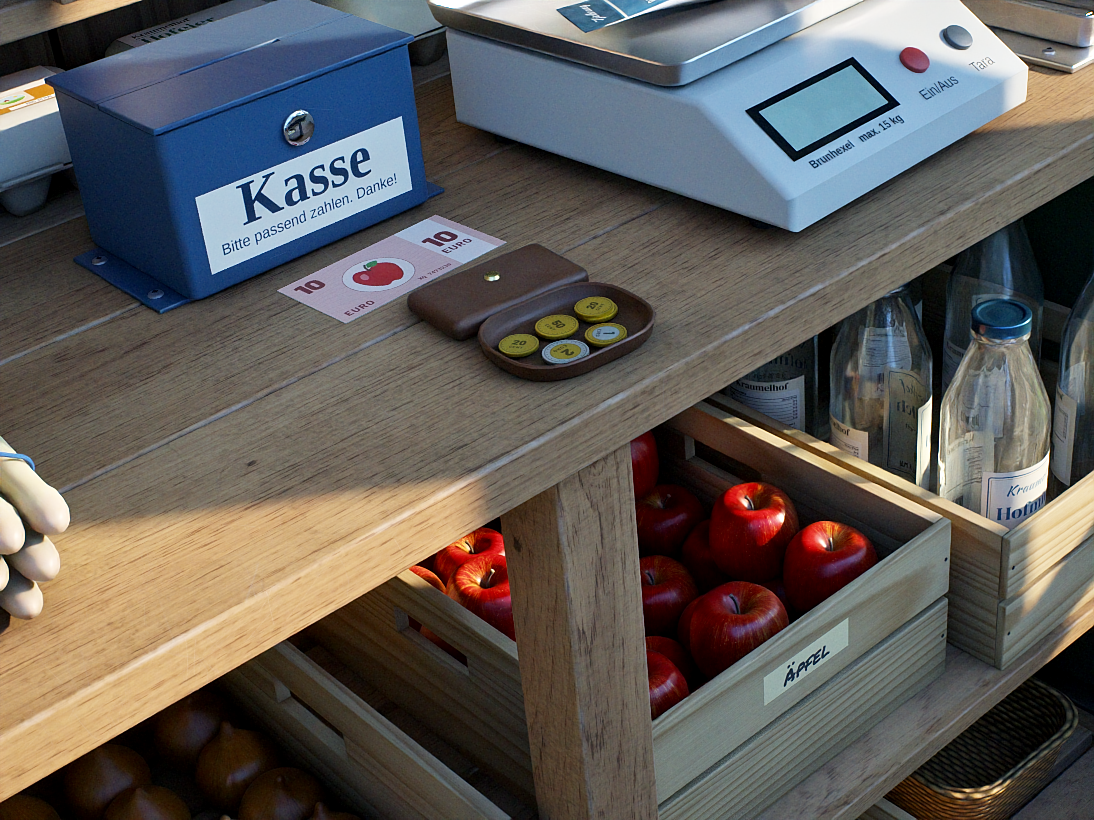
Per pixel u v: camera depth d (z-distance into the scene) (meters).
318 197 1.039
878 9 1.108
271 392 0.921
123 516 0.828
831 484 1.353
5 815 1.223
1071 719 1.692
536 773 1.060
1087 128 1.114
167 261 1.011
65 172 1.154
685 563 1.424
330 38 1.049
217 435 0.884
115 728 0.736
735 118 1.005
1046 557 1.337
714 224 1.043
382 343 0.952
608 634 0.975
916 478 1.459
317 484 0.837
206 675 0.760
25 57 1.254
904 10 1.112
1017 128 1.124
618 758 1.025
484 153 1.167
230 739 1.267
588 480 0.915
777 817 1.244
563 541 0.920
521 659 1.012
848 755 1.291
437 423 0.875
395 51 1.039
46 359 0.971
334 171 1.040
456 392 0.900
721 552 1.355
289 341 0.964
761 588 1.259
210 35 1.075
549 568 0.941
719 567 1.371
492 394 0.895
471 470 0.835
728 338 0.926
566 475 0.876
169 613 0.759
